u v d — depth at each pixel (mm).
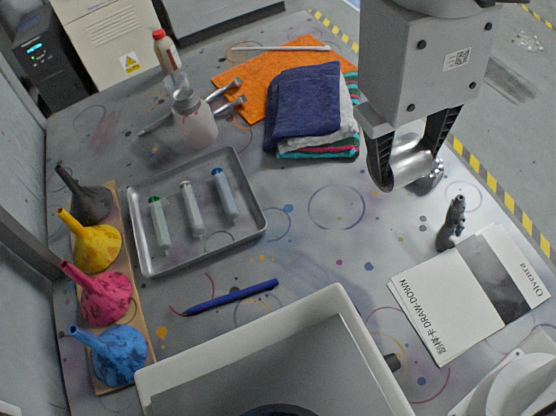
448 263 512
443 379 432
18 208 615
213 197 638
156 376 404
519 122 1760
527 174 1586
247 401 365
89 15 1879
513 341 438
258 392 368
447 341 454
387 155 324
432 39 214
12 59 2305
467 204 561
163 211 638
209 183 656
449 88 256
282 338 411
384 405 342
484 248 514
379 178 348
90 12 1879
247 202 622
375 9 221
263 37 893
